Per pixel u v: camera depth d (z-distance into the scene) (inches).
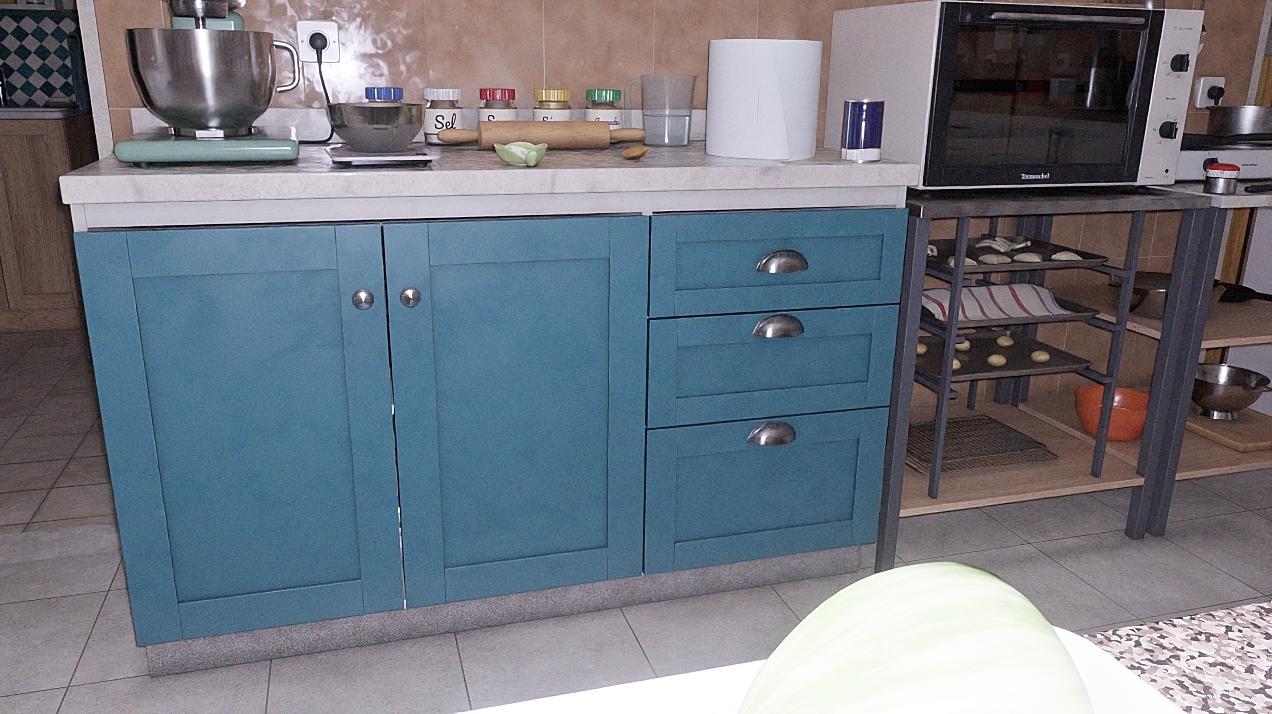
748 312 69.74
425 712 63.23
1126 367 111.14
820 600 77.39
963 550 85.88
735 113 70.35
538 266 64.00
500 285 63.61
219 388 60.20
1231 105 98.03
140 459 59.72
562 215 85.94
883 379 74.28
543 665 68.40
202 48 58.10
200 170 57.22
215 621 64.11
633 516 71.22
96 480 97.25
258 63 60.69
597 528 70.98
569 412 67.67
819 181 66.96
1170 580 81.35
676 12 84.33
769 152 70.45
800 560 79.73
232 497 62.39
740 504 74.07
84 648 69.49
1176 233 107.70
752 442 72.06
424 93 76.70
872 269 71.57
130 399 58.54
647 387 68.79
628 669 68.10
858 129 68.99
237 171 57.02
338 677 66.68
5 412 115.48
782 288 69.47
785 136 70.31
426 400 64.04
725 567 77.72
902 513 79.57
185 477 61.15
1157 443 85.69
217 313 58.90
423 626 71.27
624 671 67.87
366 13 77.09
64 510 90.67
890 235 70.84
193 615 63.55
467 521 67.75
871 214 69.89
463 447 66.09
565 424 67.84
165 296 57.76
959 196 76.59
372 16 77.28
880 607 12.59
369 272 60.57
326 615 66.32
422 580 67.68
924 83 72.53
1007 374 82.94
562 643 71.04
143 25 72.81
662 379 68.72
